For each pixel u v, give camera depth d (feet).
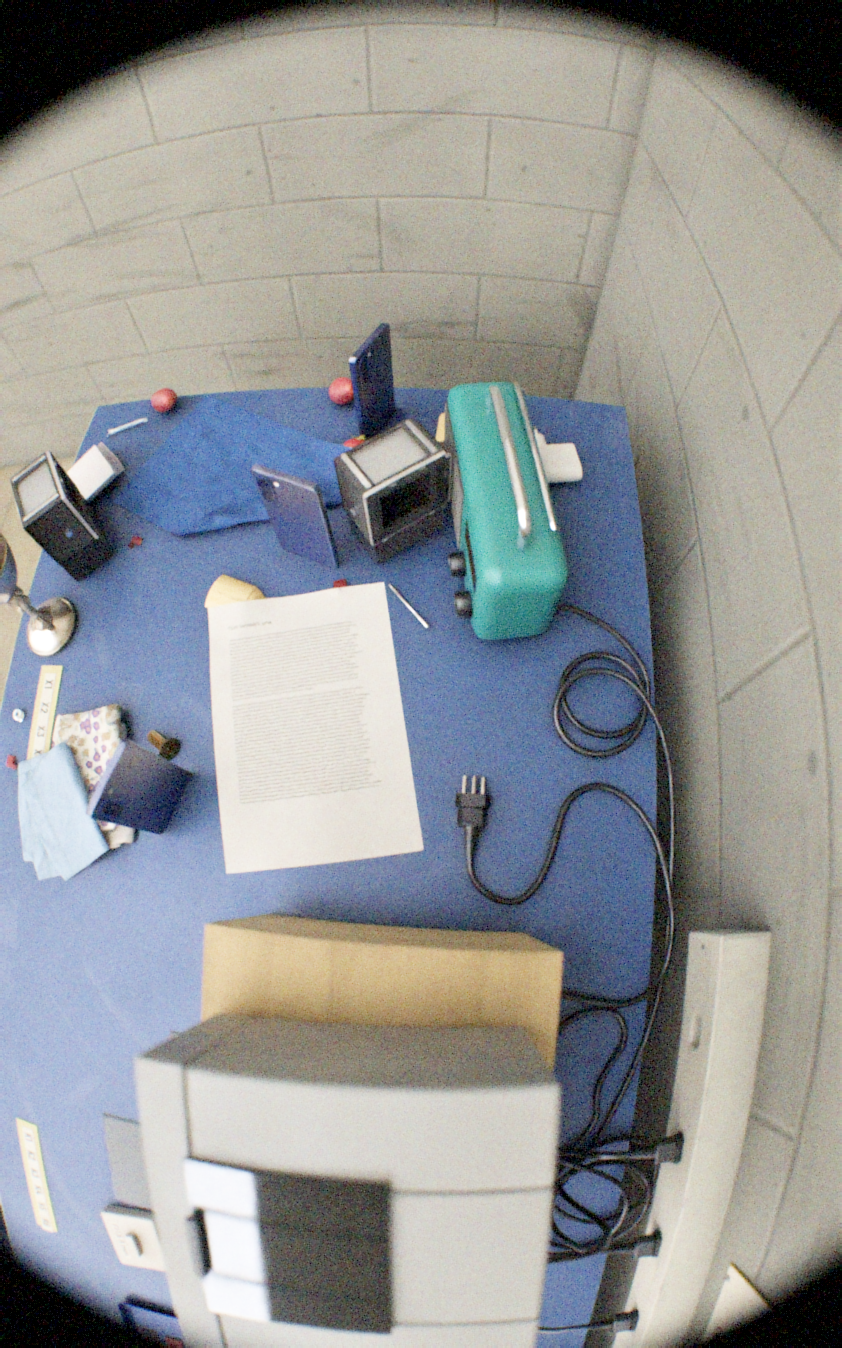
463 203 2.996
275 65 1.937
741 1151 1.278
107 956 1.968
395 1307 0.718
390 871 2.078
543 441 2.509
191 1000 1.934
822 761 1.340
